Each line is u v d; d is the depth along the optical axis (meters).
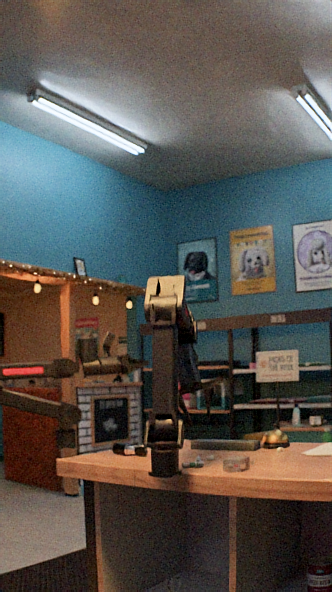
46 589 2.679
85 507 1.444
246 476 1.156
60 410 1.680
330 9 3.162
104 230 5.889
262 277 6.103
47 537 3.717
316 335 5.707
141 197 6.517
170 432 1.204
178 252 6.729
